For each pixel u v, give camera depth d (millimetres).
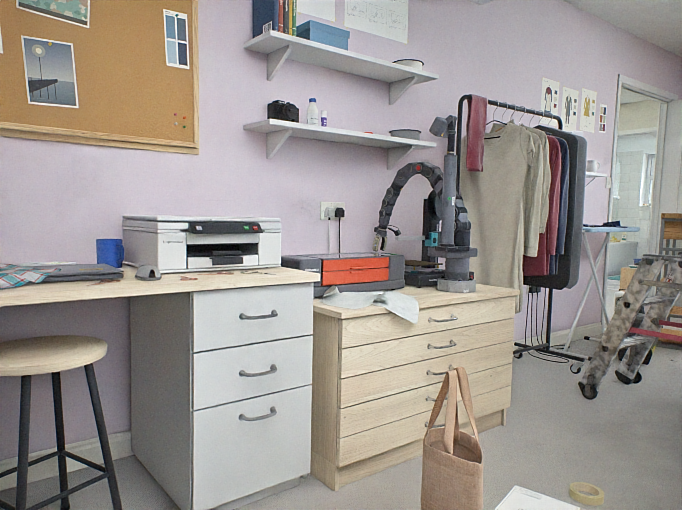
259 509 1672
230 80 2163
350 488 1808
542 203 2751
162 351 1698
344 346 1732
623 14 3837
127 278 1514
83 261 1877
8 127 1672
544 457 2078
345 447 1771
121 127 1907
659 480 1928
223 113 2155
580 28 3762
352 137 2360
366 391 1810
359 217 2649
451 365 2075
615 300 5275
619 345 2657
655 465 2042
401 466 1972
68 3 1776
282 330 1681
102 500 1714
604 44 3985
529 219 2753
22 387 1297
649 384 3031
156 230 1599
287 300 1684
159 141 1961
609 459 2079
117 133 1900
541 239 2849
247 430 1633
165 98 1995
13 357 1331
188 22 2026
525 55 3393
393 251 2815
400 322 1885
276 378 1683
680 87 4879
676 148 4768
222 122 2156
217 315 1538
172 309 1615
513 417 2478
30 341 1490
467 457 1459
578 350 3758
